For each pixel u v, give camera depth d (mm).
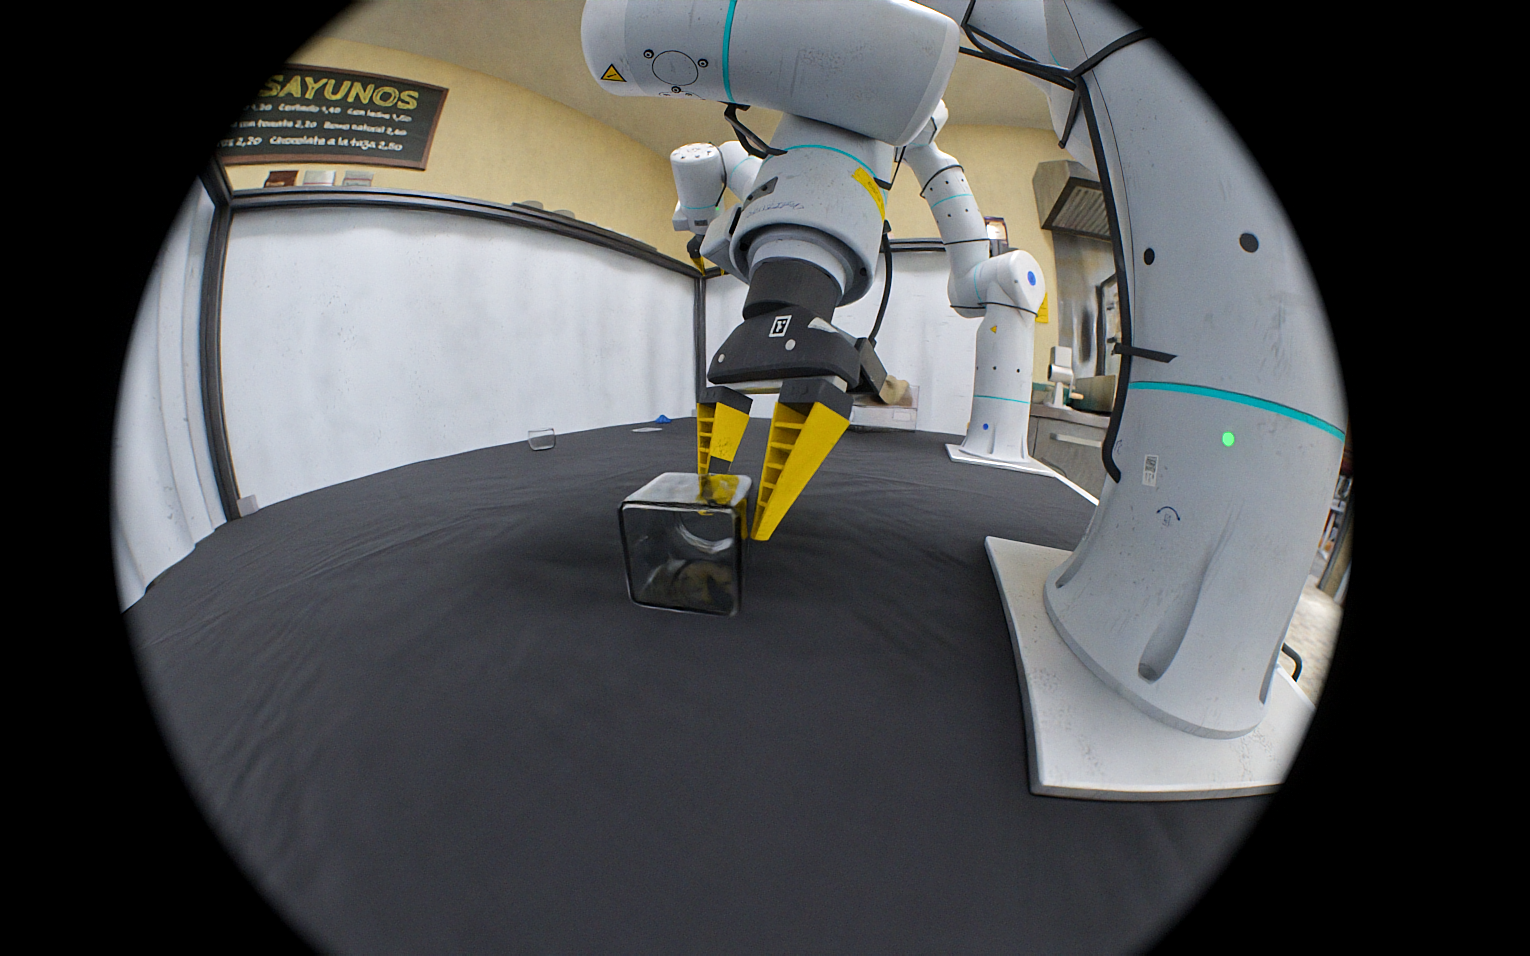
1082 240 956
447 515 285
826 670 122
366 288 408
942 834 52
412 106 439
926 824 56
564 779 73
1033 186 986
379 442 537
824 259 159
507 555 211
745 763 84
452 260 572
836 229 141
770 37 69
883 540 238
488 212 567
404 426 597
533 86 826
